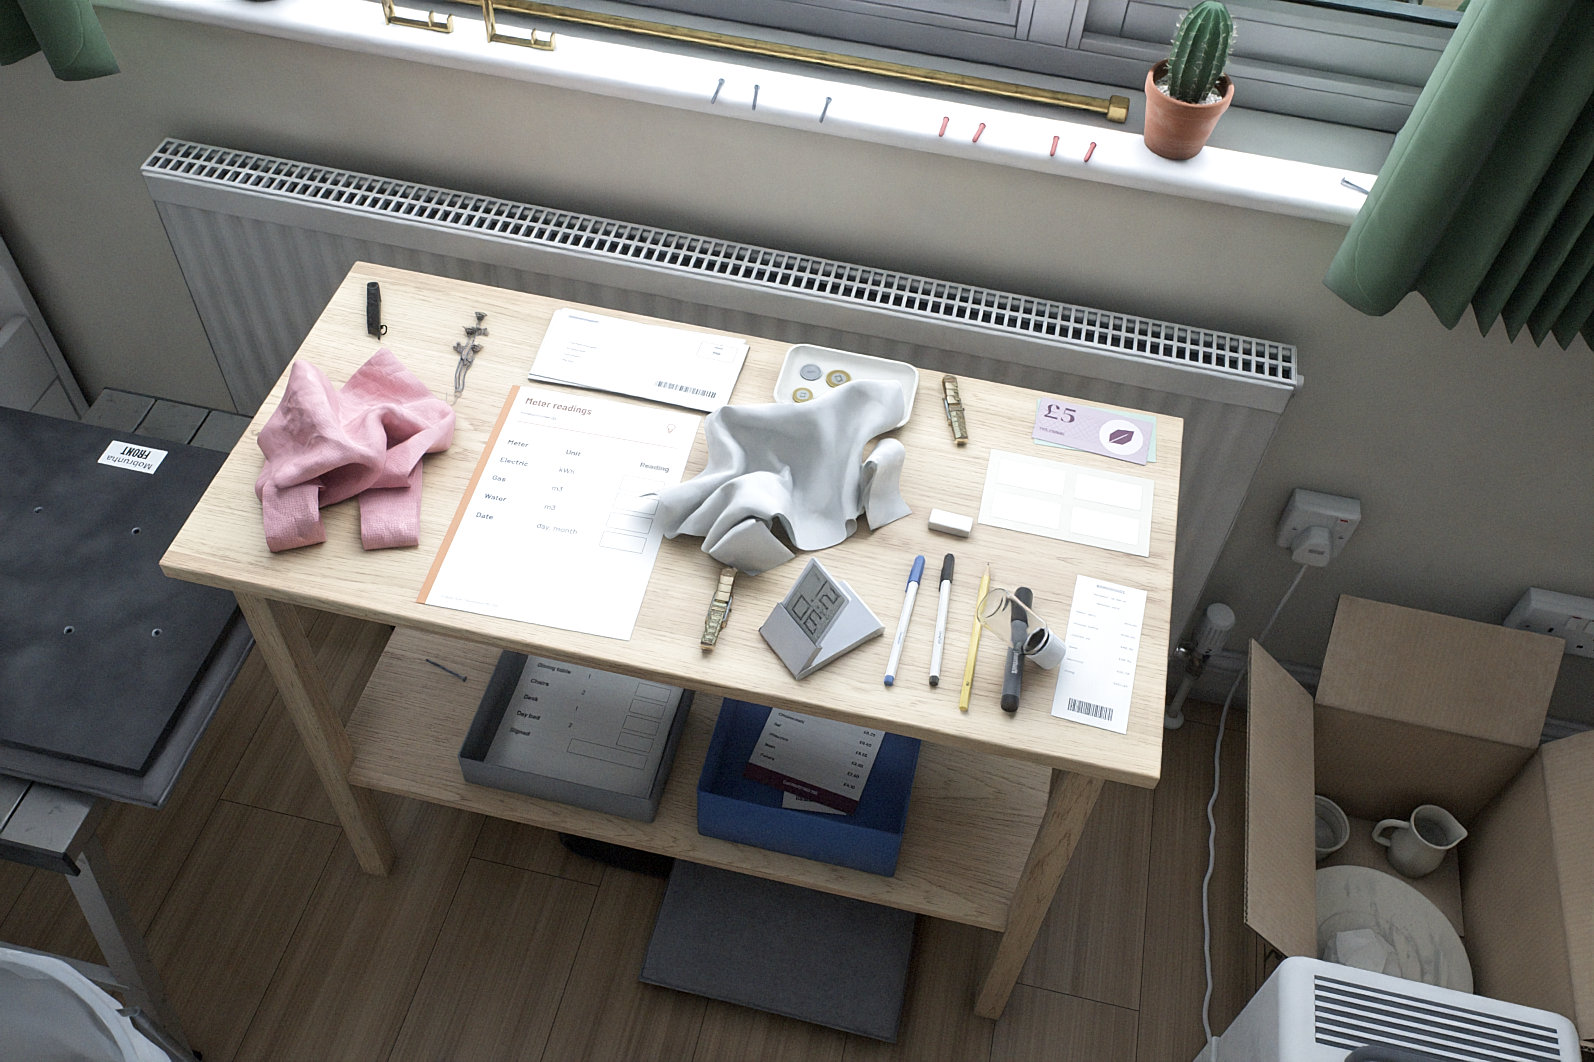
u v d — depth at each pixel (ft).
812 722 5.852
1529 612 6.042
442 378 4.926
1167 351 5.224
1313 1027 4.468
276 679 5.041
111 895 4.898
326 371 4.917
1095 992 6.153
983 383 5.055
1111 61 5.036
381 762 5.649
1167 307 5.338
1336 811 6.594
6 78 5.715
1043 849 4.784
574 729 5.756
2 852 4.646
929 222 5.272
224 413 5.820
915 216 5.264
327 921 6.168
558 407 4.864
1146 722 4.189
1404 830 6.431
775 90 4.955
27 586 4.949
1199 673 6.667
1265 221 4.952
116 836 6.364
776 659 4.260
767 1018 6.003
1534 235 4.396
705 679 4.202
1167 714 7.038
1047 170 4.856
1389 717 6.071
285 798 6.527
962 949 6.244
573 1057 5.857
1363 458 5.714
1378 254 4.567
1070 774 4.376
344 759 5.546
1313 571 6.302
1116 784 6.811
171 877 6.256
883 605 4.409
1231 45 4.964
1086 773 4.133
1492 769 6.190
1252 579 6.433
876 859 5.350
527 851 6.426
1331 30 4.837
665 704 5.854
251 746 6.688
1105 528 4.651
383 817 6.494
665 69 4.999
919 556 4.499
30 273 6.632
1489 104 4.041
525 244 5.372
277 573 4.361
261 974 6.005
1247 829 5.308
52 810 4.668
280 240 5.641
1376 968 5.914
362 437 4.446
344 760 5.548
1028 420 4.951
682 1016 5.989
